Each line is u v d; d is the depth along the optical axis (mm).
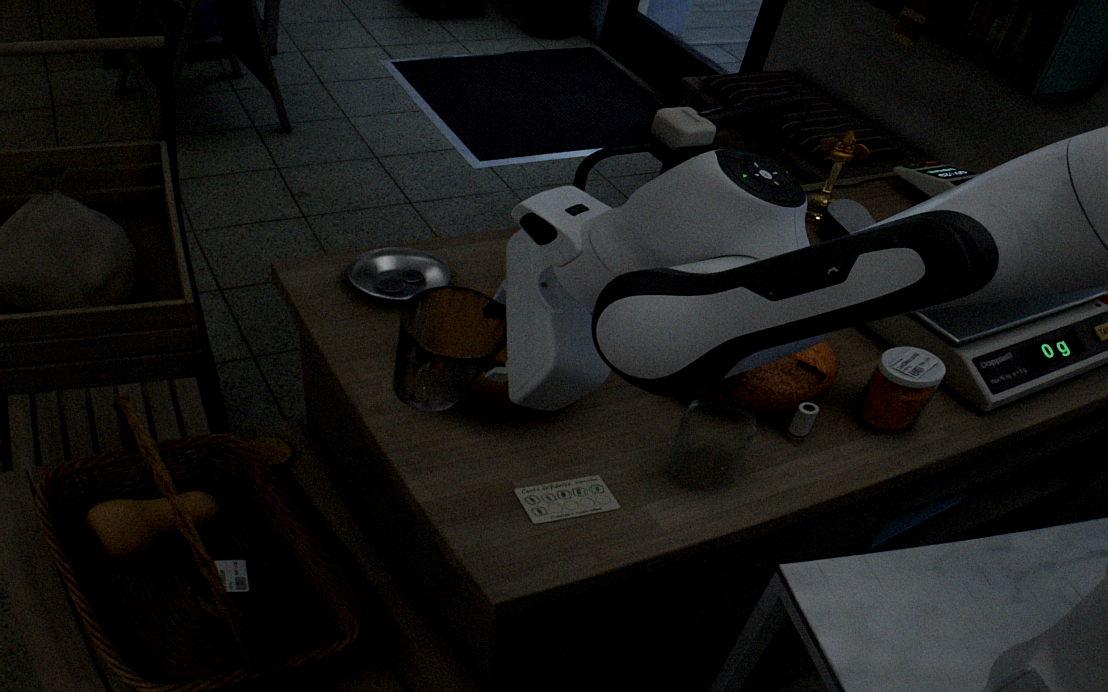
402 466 1005
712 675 1420
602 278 754
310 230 2660
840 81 3253
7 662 1256
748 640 1061
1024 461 1513
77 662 889
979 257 584
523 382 774
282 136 3052
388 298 1219
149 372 1336
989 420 1312
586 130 3550
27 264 1295
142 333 1291
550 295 804
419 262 1320
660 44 3981
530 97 3681
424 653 1075
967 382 1314
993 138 2855
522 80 3793
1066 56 2393
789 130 2883
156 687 833
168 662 935
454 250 1380
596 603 1031
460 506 977
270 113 3159
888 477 1174
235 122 3055
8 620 1334
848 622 937
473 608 983
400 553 1158
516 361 795
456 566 928
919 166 1817
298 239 2610
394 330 1199
